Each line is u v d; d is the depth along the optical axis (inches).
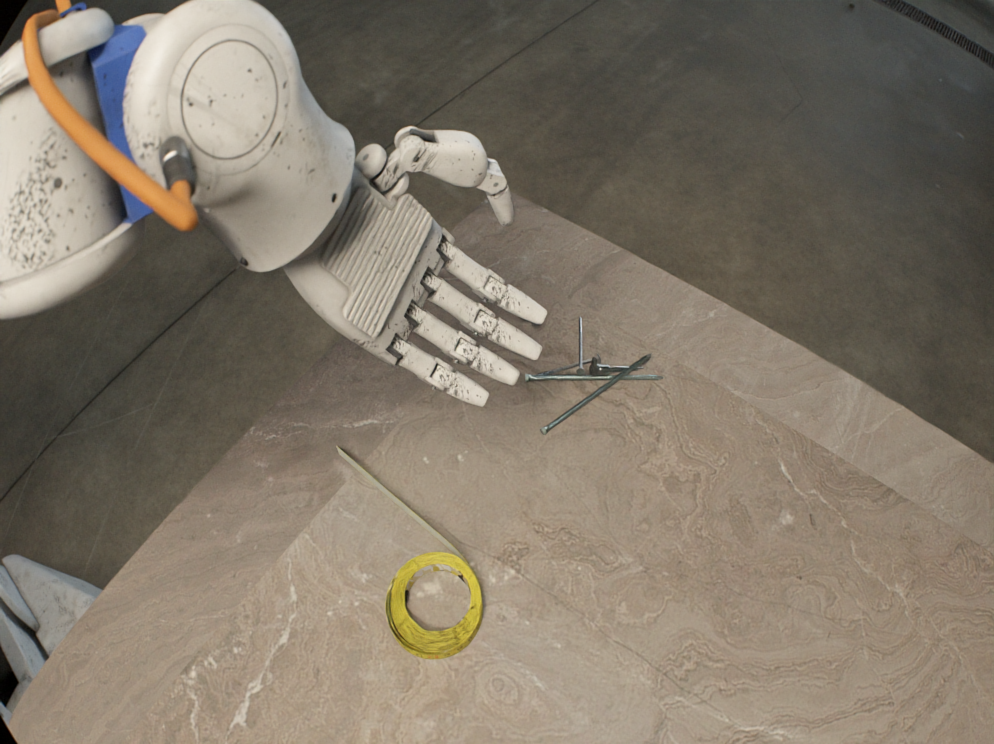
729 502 22.01
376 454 23.05
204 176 9.72
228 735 17.90
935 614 19.58
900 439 23.26
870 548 20.97
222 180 9.98
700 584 20.54
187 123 9.23
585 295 26.89
